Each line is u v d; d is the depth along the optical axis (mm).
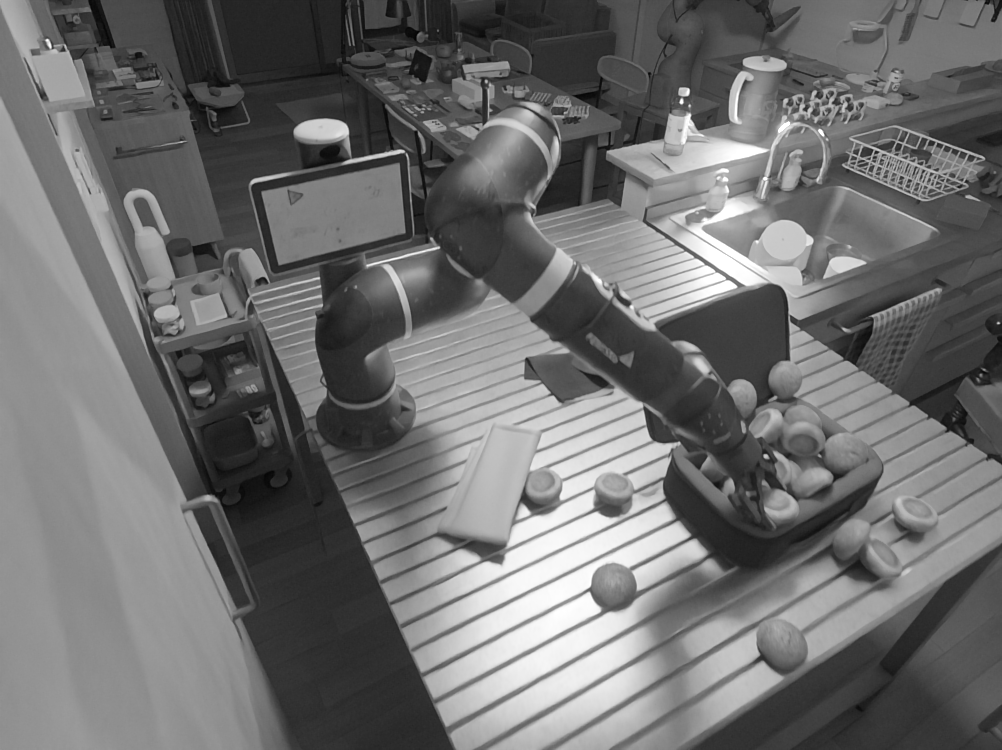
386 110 3261
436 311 1135
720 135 2338
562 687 965
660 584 1109
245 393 2107
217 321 1919
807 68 3713
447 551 1144
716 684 978
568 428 1372
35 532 307
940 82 2745
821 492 1129
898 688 1849
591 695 956
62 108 1370
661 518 1198
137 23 5188
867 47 3576
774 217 2301
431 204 750
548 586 1091
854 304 1846
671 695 957
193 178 3246
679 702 950
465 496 1175
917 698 1828
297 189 1012
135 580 476
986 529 1185
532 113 801
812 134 2353
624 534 1171
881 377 2135
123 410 694
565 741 920
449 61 3746
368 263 1867
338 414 1318
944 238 2081
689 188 2200
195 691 553
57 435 403
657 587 1091
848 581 1103
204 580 875
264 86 5845
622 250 1938
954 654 1925
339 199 1056
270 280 3430
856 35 3602
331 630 1966
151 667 434
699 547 1151
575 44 5055
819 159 2454
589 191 3466
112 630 375
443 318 1157
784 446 1211
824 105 2384
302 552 2172
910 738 1749
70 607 319
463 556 1134
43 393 405
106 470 508
